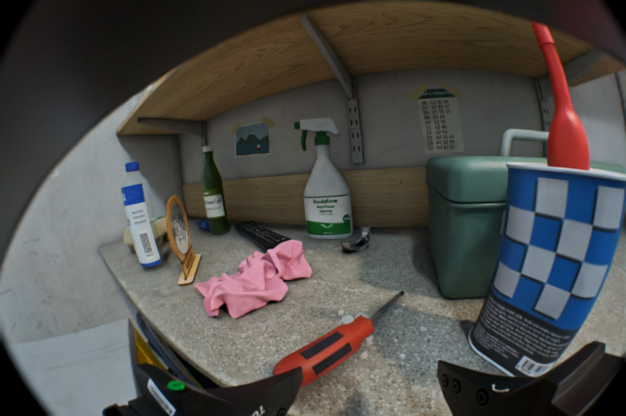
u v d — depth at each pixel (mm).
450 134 378
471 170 148
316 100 482
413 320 170
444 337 135
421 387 91
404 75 389
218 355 138
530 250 74
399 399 86
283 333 176
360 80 430
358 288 247
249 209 616
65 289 216
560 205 54
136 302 192
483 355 93
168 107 409
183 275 283
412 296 210
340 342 131
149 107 362
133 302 200
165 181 677
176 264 331
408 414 71
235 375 117
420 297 205
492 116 326
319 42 237
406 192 434
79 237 314
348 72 401
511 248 90
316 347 126
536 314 60
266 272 273
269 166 572
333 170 411
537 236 70
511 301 83
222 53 252
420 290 218
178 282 259
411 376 105
